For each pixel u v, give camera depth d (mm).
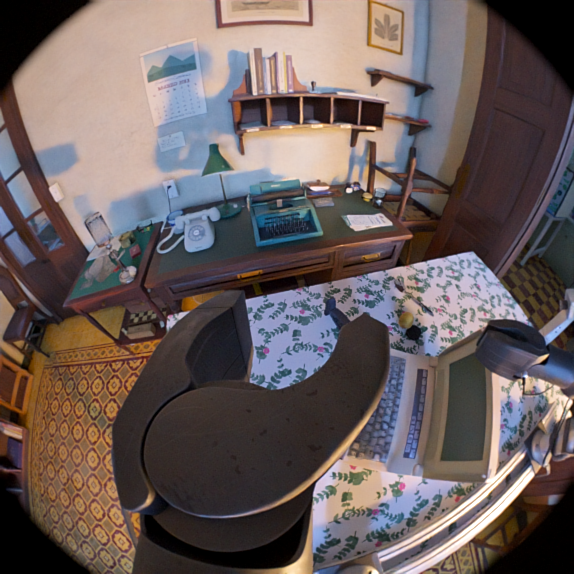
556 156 302
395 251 1056
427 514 254
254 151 1091
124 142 809
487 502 214
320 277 1290
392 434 382
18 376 885
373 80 820
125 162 894
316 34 609
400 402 434
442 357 459
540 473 305
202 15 427
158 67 578
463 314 625
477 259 819
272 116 933
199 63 633
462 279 737
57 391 1055
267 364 566
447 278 744
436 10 349
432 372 458
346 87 871
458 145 845
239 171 1163
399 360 501
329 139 1118
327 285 745
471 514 209
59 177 747
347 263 1042
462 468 215
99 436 909
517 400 381
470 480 186
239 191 1262
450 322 610
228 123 931
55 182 752
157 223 1213
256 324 652
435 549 165
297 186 1021
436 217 1185
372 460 362
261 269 935
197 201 1233
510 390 410
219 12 429
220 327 107
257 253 884
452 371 394
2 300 935
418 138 1128
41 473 526
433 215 1164
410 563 158
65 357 1282
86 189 894
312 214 950
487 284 710
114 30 309
